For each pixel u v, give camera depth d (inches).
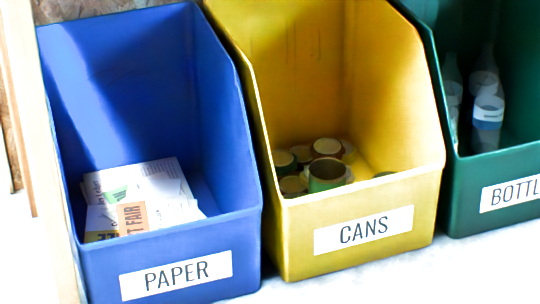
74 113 79.52
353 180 83.87
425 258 76.71
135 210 78.15
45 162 61.40
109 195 80.19
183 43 79.37
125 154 83.15
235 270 71.88
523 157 75.84
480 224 78.26
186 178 85.14
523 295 73.17
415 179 73.27
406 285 74.29
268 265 76.31
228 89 71.79
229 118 73.12
